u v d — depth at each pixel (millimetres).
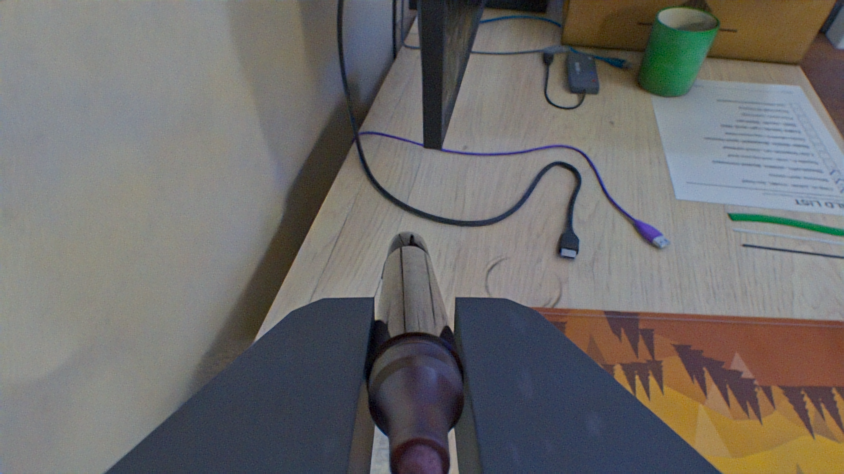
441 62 397
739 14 723
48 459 344
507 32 853
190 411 67
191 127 445
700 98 703
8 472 316
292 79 627
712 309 463
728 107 687
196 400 69
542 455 60
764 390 406
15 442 318
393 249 158
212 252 506
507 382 73
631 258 507
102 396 386
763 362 423
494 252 516
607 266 500
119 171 371
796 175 589
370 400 69
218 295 528
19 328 309
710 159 611
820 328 444
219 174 499
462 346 81
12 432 314
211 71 462
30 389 323
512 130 660
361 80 895
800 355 426
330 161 799
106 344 382
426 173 603
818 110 679
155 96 396
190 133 445
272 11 556
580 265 502
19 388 315
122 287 390
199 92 450
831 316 456
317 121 724
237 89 509
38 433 333
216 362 543
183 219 453
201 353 512
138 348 418
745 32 739
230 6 477
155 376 445
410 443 54
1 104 279
